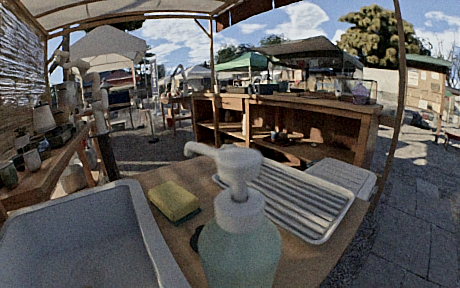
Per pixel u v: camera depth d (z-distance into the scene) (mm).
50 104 1304
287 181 377
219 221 111
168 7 1719
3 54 345
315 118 1410
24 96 719
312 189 326
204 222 275
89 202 324
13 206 247
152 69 5957
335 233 224
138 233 381
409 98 2858
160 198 284
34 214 230
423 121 3777
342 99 902
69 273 220
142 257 312
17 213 201
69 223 292
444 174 1269
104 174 1883
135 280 254
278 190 333
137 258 308
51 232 259
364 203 275
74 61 999
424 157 1868
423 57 2127
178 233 250
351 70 5305
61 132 708
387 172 943
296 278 167
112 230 365
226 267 102
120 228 378
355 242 892
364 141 748
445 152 1922
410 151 2161
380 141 2738
